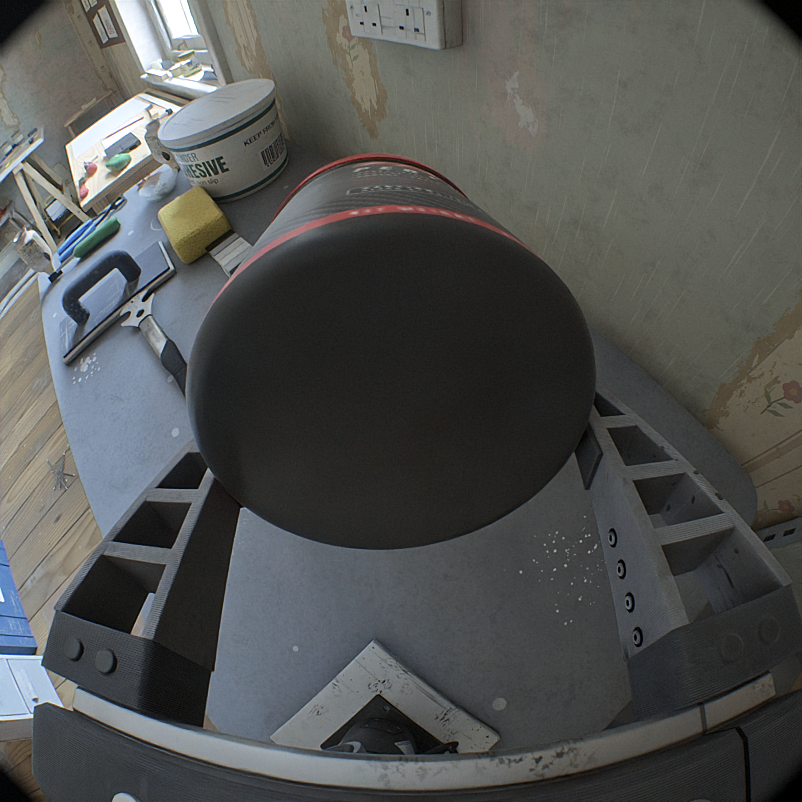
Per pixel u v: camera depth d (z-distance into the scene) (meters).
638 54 0.194
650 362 0.439
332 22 0.383
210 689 0.314
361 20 0.317
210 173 0.540
